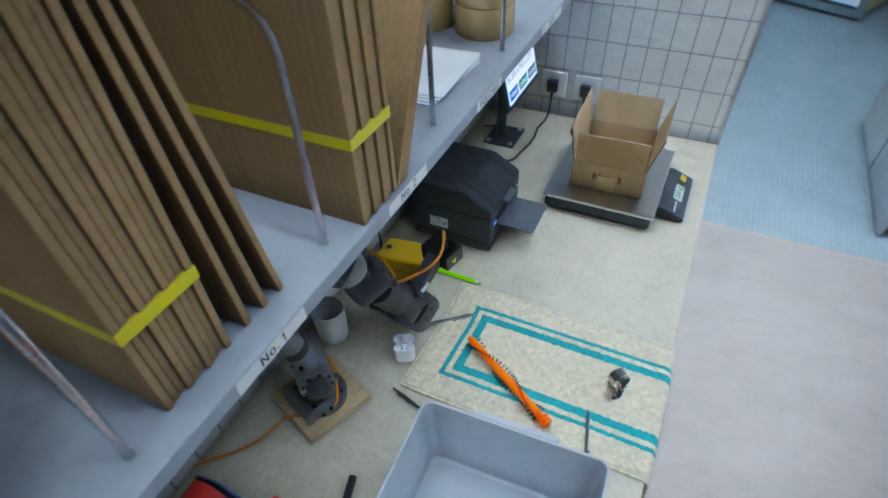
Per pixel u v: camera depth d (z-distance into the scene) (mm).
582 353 1133
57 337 429
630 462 962
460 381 1096
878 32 4361
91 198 323
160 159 356
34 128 283
